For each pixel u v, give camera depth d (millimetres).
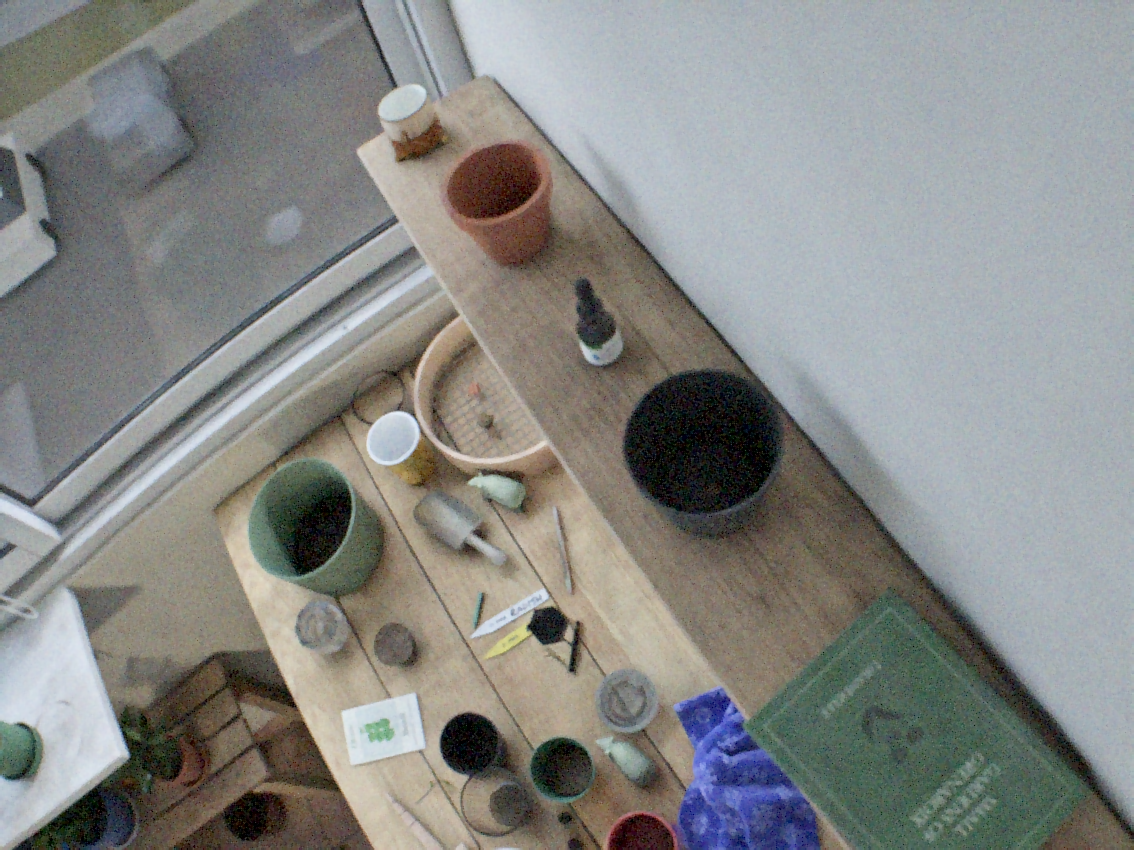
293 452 1231
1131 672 458
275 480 1089
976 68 284
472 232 714
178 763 1330
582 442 716
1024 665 599
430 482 1207
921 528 619
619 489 700
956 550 585
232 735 1421
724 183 544
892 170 374
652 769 1028
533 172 752
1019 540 491
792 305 575
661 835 1025
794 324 593
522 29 697
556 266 782
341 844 1812
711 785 996
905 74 320
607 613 1133
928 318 430
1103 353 325
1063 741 617
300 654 1116
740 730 1047
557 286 774
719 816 1031
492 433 1232
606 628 1126
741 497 693
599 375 738
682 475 700
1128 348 309
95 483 1062
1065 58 245
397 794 1047
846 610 660
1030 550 486
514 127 852
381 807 1040
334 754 1065
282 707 1730
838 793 588
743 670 645
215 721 1430
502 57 811
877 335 493
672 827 952
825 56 358
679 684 1098
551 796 997
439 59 921
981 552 550
